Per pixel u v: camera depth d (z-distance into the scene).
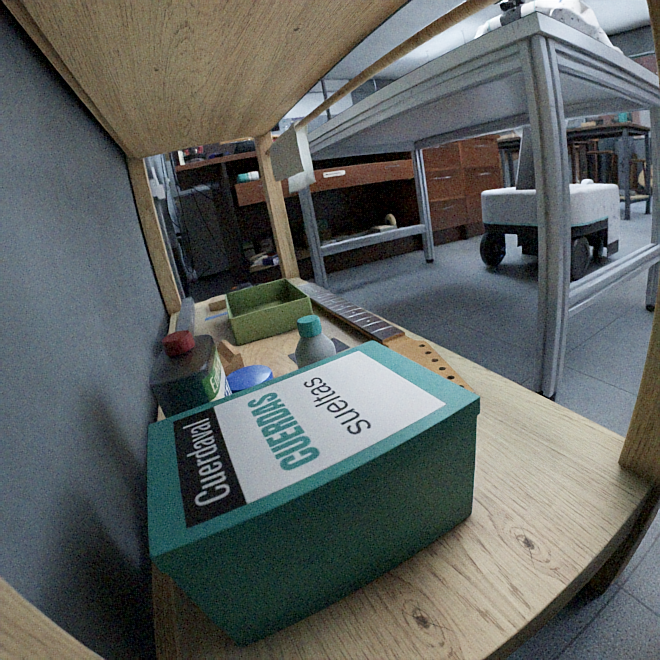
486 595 0.180
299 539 0.163
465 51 0.511
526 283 1.330
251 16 0.314
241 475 0.172
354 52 4.493
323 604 0.189
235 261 2.093
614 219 1.322
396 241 2.212
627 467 0.239
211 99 0.568
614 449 0.264
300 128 0.730
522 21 0.395
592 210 1.179
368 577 0.203
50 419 0.197
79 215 0.378
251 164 1.901
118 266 0.545
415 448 0.186
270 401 0.240
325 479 0.163
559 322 0.566
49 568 0.128
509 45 0.444
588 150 4.683
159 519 0.145
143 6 0.234
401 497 0.194
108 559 0.192
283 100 0.684
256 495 0.157
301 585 0.174
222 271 2.910
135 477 0.320
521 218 1.310
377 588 0.202
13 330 0.180
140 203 0.901
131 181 0.872
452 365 0.472
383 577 0.210
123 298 0.527
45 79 0.285
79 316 0.312
